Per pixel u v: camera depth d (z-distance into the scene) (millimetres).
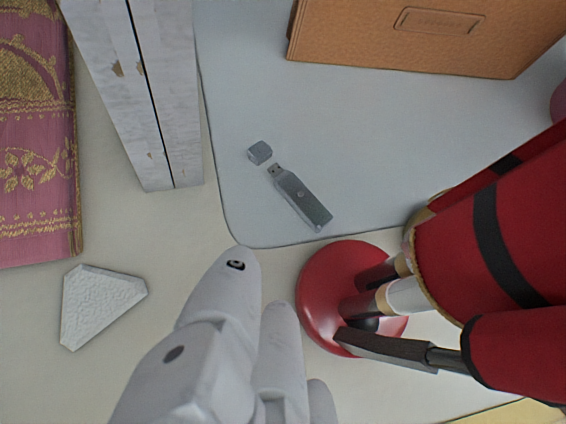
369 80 300
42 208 216
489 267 85
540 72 336
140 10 114
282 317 86
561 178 66
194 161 213
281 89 283
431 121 296
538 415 230
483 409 228
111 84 141
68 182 224
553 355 62
